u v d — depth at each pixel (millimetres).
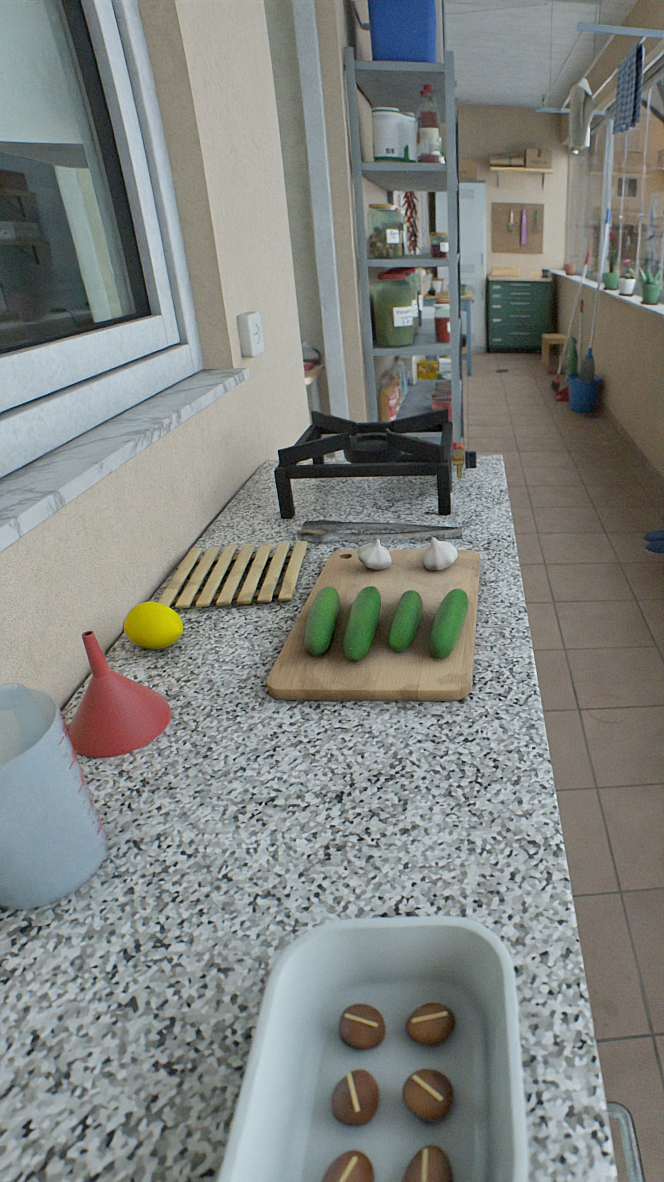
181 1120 336
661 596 2678
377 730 642
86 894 458
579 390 5207
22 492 614
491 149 7125
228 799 552
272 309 1443
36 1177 312
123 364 944
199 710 655
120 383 888
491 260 7744
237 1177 279
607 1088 1082
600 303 5312
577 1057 378
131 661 723
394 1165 321
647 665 2251
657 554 3014
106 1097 344
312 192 2304
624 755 1860
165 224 1023
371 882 488
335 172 2310
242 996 401
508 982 368
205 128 1033
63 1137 327
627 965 1297
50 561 649
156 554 895
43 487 627
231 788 564
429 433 2913
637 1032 1172
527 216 7515
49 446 727
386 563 895
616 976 1275
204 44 1023
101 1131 330
